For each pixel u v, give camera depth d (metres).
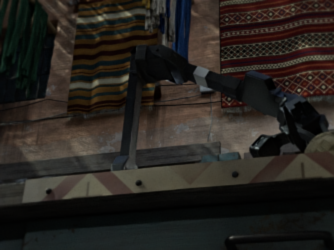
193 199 0.835
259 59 4.565
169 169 0.829
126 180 0.840
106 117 4.800
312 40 4.508
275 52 4.577
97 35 5.134
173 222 0.845
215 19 4.965
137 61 1.347
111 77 4.873
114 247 0.852
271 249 0.791
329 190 0.793
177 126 4.583
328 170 0.768
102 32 5.112
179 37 4.516
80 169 4.615
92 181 0.854
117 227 0.865
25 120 4.980
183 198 0.833
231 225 0.821
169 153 4.472
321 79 4.337
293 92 4.373
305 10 4.653
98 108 4.747
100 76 4.890
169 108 4.687
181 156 4.433
